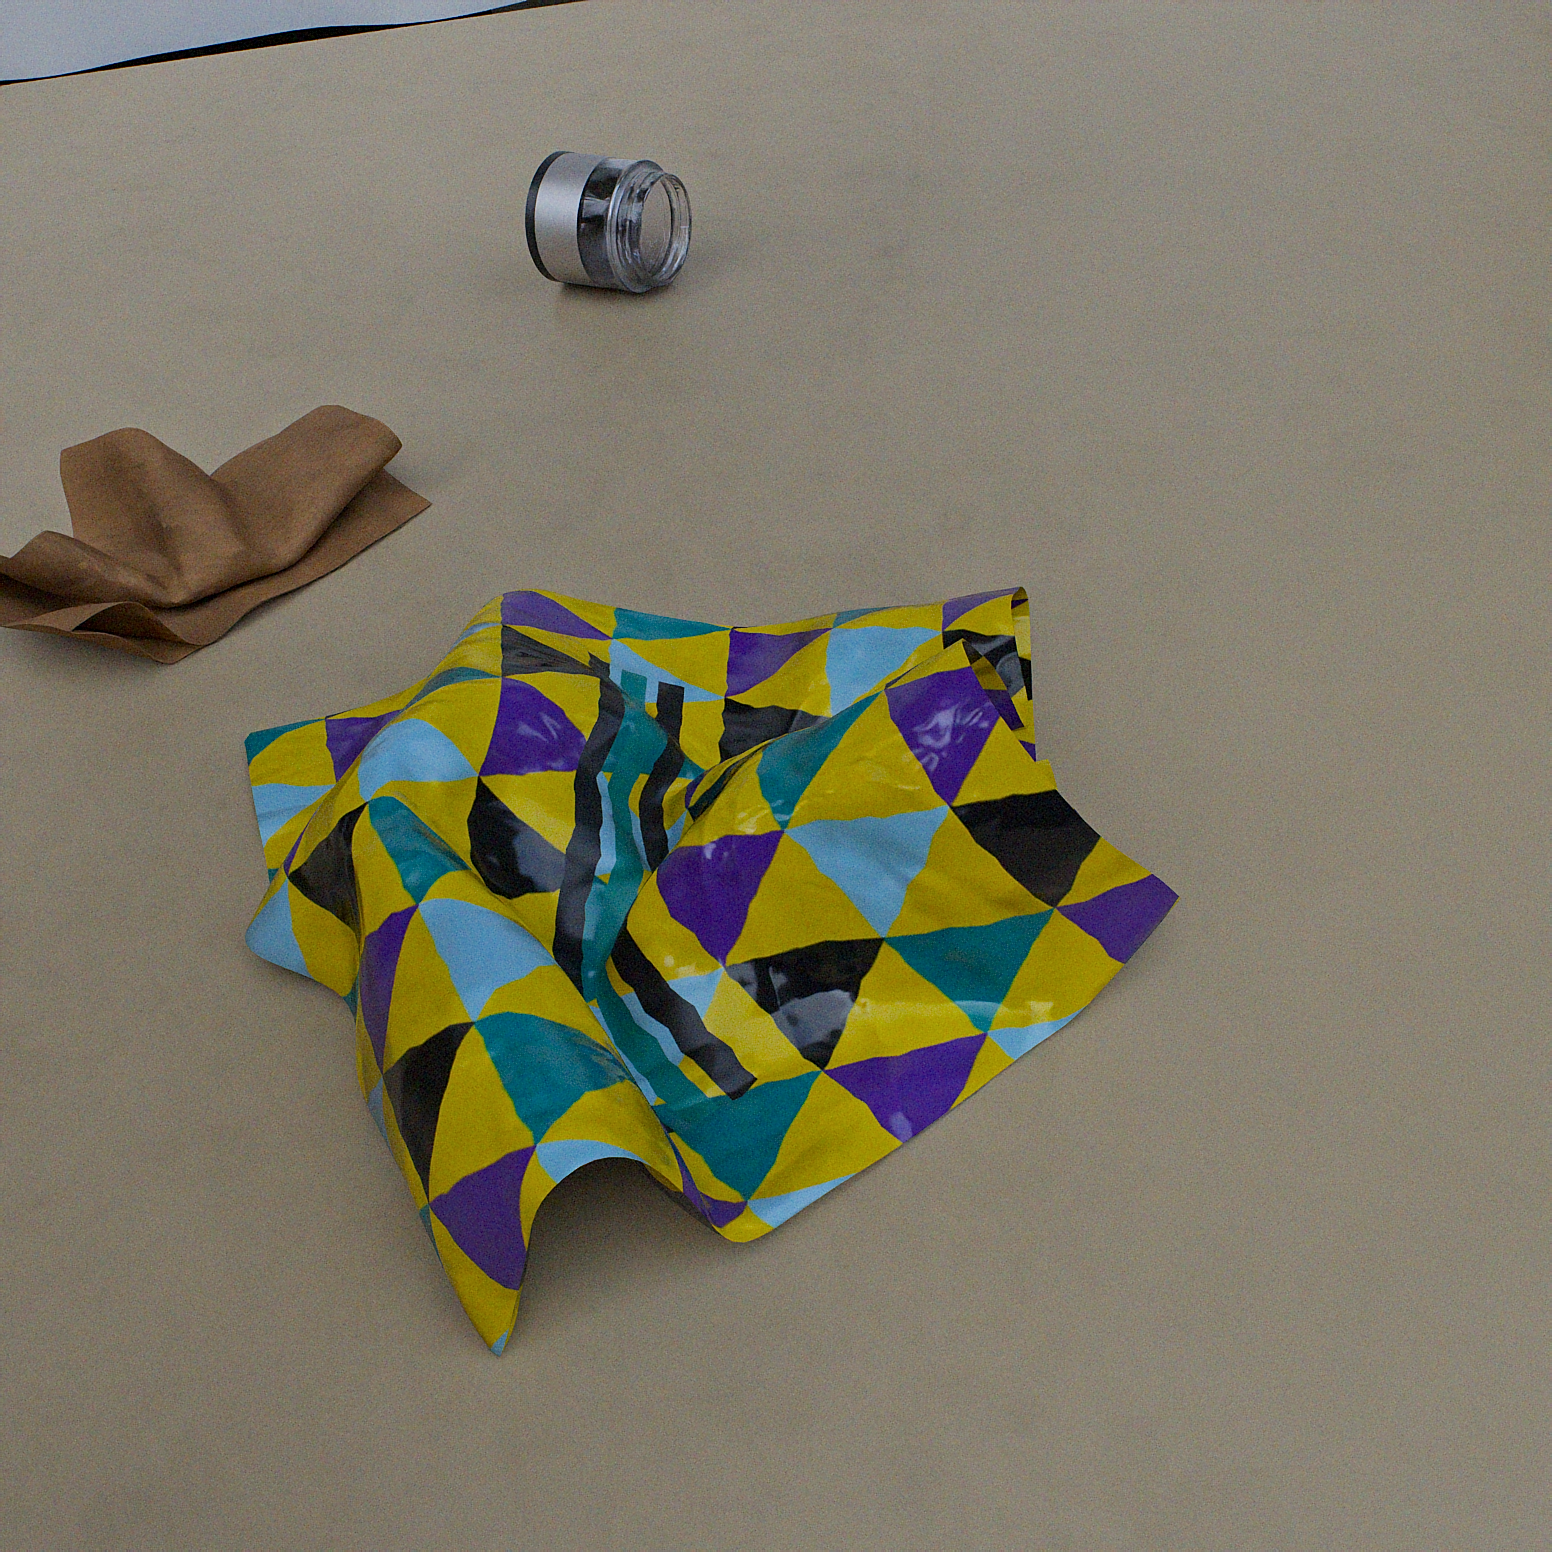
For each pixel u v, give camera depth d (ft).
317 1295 1.106
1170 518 1.709
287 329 2.271
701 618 1.655
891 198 2.410
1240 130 2.476
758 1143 1.152
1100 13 2.948
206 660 1.684
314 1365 1.066
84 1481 1.021
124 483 1.742
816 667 1.501
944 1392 1.011
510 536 1.808
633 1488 0.984
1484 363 1.885
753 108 2.753
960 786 1.129
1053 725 1.477
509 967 1.077
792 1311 1.062
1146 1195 1.102
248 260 2.470
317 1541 0.978
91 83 3.221
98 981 1.350
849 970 1.227
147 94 3.133
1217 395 1.889
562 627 1.535
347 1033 1.281
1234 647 1.536
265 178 2.727
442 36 3.230
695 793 1.357
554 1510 0.979
